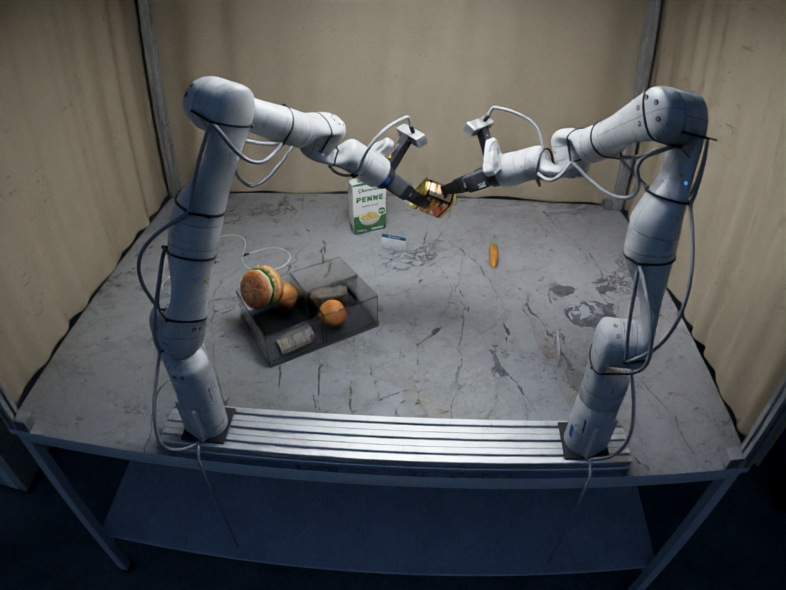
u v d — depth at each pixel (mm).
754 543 1726
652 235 817
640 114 767
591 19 1690
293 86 1907
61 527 1786
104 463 2061
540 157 1083
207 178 831
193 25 1762
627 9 1653
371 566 1542
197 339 968
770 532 1754
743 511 1852
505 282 1682
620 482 1131
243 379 1339
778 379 1045
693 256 752
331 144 1094
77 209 1499
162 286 1648
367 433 1160
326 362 1394
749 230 1200
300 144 1025
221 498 1720
